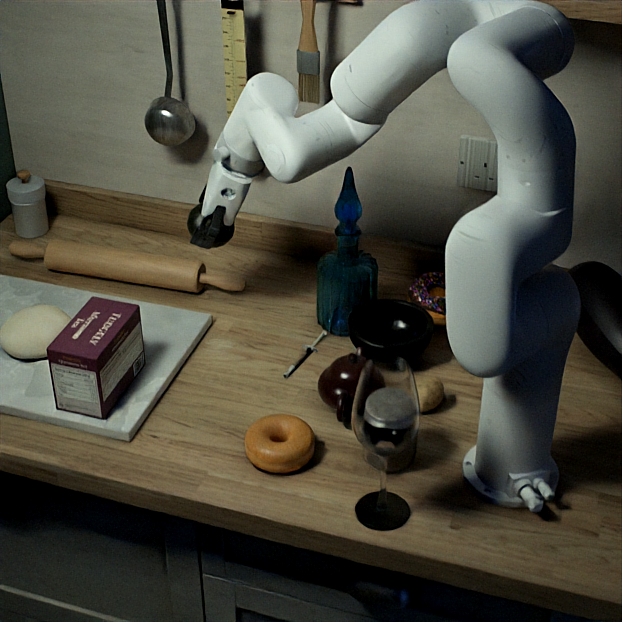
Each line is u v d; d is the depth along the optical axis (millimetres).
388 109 1363
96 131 1974
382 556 1408
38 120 2002
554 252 1260
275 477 1500
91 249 1877
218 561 1580
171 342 1719
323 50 1751
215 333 1769
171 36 1824
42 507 1657
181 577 1626
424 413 1609
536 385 1362
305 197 1907
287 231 1932
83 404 1562
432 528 1423
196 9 1783
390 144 1801
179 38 1821
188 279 1831
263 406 1622
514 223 1218
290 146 1457
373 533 1416
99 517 1626
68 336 1549
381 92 1327
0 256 1957
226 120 1876
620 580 1350
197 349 1734
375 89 1326
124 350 1590
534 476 1444
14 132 2034
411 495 1472
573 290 1332
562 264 1817
